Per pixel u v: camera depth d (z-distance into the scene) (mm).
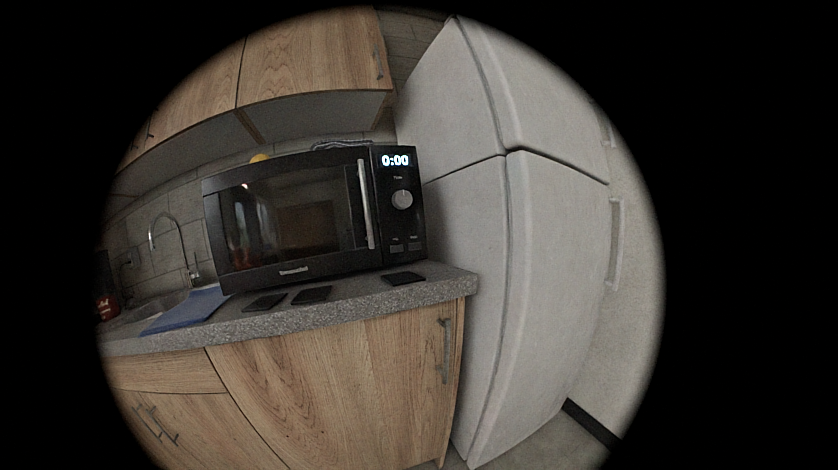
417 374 437
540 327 380
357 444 473
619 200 322
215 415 350
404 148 381
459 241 528
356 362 390
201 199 662
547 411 604
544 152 268
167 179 556
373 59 398
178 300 643
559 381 532
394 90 711
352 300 310
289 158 337
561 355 466
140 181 419
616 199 333
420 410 481
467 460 613
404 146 380
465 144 387
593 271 407
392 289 326
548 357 438
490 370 473
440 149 489
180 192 616
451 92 347
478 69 243
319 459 465
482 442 512
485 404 516
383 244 432
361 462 509
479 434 531
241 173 320
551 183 284
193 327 257
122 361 244
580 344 504
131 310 477
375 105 543
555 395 568
